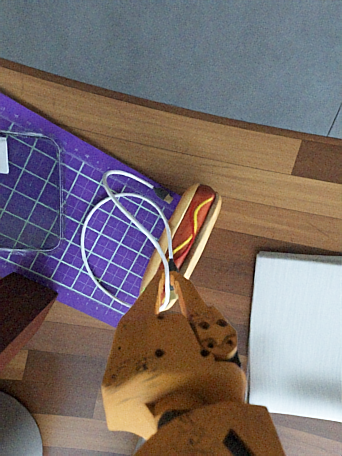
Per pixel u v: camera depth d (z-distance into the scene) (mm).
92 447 285
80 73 907
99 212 240
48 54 896
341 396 270
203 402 100
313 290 257
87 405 277
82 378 272
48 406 276
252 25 899
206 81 921
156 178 240
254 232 251
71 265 249
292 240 253
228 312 265
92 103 227
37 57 897
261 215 248
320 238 254
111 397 98
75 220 241
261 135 236
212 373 93
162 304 229
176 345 103
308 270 253
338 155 241
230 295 262
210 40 901
